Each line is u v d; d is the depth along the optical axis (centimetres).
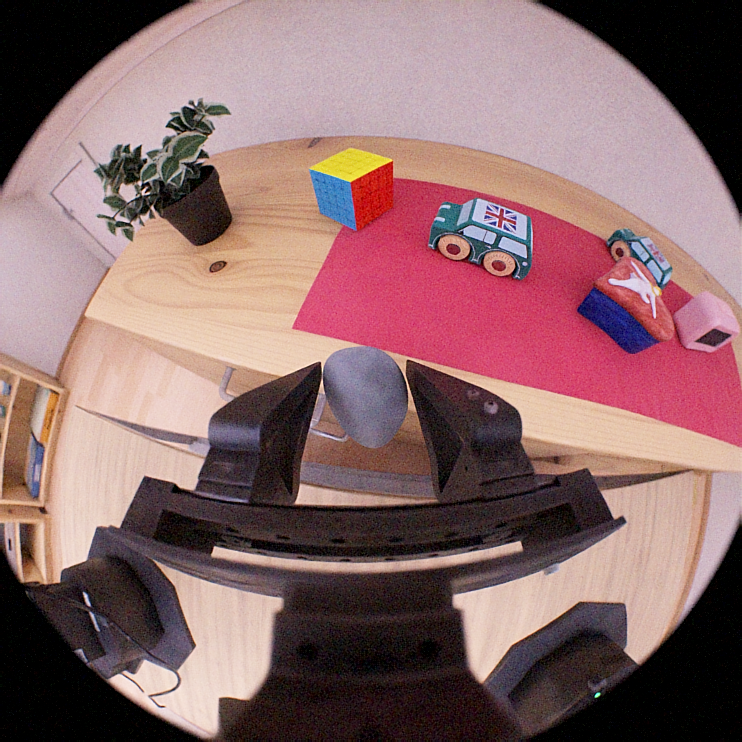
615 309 15.7
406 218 25.0
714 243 15.9
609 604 11.4
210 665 12.7
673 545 11.8
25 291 55.5
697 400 14.4
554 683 6.8
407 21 13.5
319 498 19.8
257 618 15.7
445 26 13.1
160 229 30.9
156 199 17.6
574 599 13.3
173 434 49.4
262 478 7.1
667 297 19.6
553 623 12.5
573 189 27.7
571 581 14.2
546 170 29.9
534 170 29.4
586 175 26.4
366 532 5.4
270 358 20.5
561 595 13.9
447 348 19.5
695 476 42.4
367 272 22.6
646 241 16.9
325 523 5.6
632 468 48.7
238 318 22.2
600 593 12.7
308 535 5.4
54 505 61.6
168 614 14.4
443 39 15.3
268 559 18.0
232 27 13.2
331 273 22.9
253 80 24.8
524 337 19.3
